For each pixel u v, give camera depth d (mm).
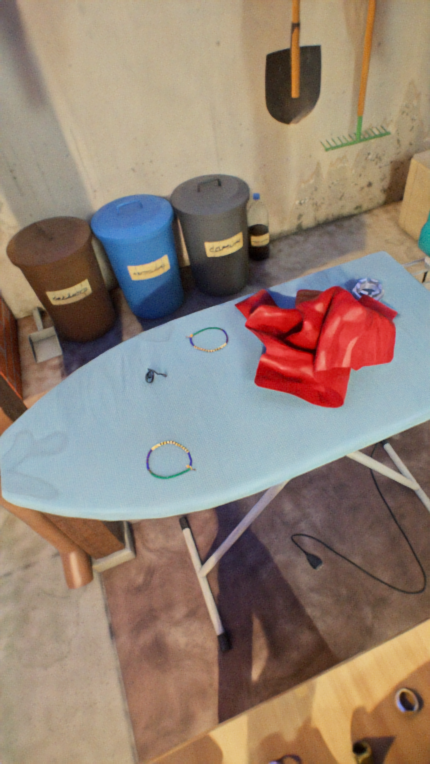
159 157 1814
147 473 569
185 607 1240
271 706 434
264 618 1206
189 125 1768
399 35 1821
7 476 585
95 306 1847
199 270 1976
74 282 1707
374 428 582
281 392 631
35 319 1988
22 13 1349
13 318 2060
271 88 1742
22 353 1945
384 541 1308
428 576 1236
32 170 1671
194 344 707
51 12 1372
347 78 1869
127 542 1313
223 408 622
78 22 1414
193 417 617
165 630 1207
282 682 1109
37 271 1628
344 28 1723
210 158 1898
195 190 1789
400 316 707
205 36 1571
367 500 1393
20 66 1438
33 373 1863
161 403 637
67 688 1140
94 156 1718
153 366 684
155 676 1141
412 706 424
